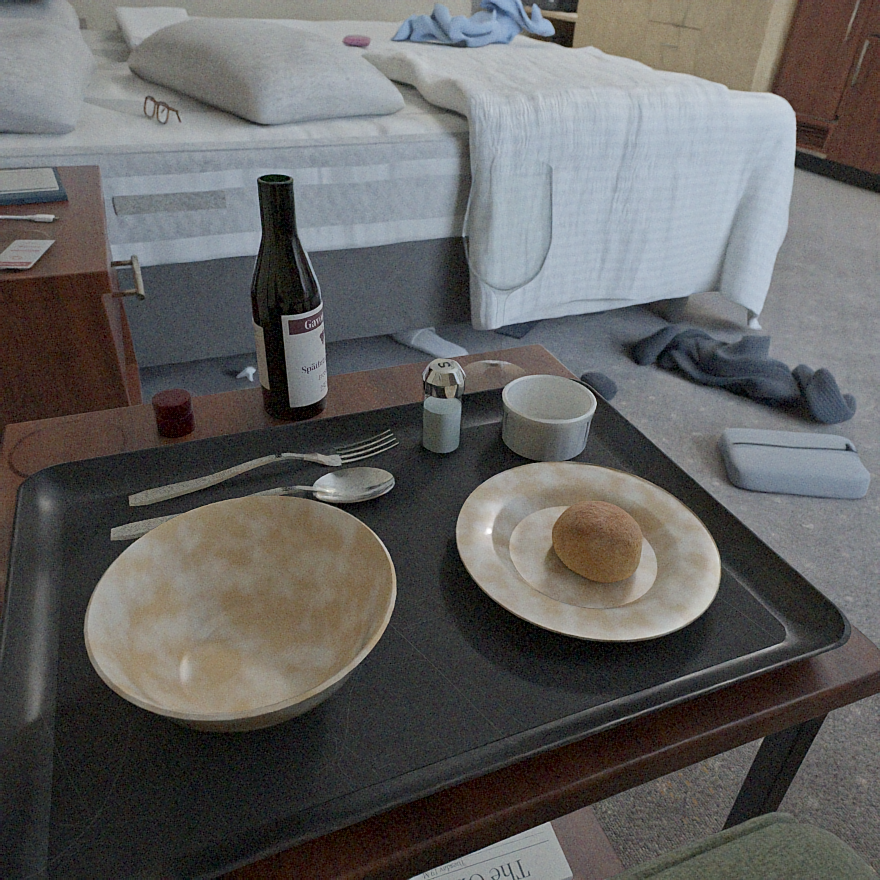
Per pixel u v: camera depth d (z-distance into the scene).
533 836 0.734
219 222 1.444
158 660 0.377
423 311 1.727
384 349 1.947
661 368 1.916
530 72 1.834
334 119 1.577
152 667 0.369
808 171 3.735
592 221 1.693
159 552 0.400
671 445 1.615
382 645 0.417
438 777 0.349
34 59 1.344
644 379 1.863
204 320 1.539
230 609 0.422
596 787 0.363
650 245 1.766
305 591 0.426
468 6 3.838
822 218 3.072
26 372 0.907
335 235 1.546
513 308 1.691
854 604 1.238
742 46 3.801
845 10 3.347
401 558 0.477
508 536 0.489
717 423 1.699
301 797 0.342
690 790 0.951
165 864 0.317
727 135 1.705
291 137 1.443
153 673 0.366
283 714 0.321
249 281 1.530
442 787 0.329
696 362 1.859
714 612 0.449
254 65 1.470
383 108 1.606
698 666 0.414
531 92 1.541
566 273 1.738
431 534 0.497
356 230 1.558
